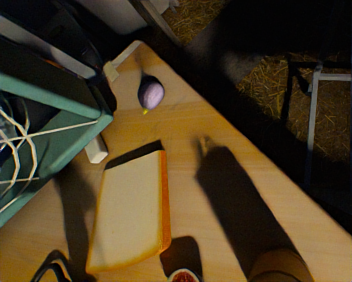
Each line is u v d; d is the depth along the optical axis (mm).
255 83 1126
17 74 186
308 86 930
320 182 820
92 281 220
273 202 194
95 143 286
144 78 335
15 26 334
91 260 212
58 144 276
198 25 1512
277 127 977
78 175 292
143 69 346
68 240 252
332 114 917
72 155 274
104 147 289
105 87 360
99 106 285
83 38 723
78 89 264
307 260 167
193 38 1460
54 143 280
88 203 265
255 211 196
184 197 225
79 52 689
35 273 247
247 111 1068
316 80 797
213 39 1384
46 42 376
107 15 1446
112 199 239
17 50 222
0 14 314
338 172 814
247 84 1141
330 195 283
